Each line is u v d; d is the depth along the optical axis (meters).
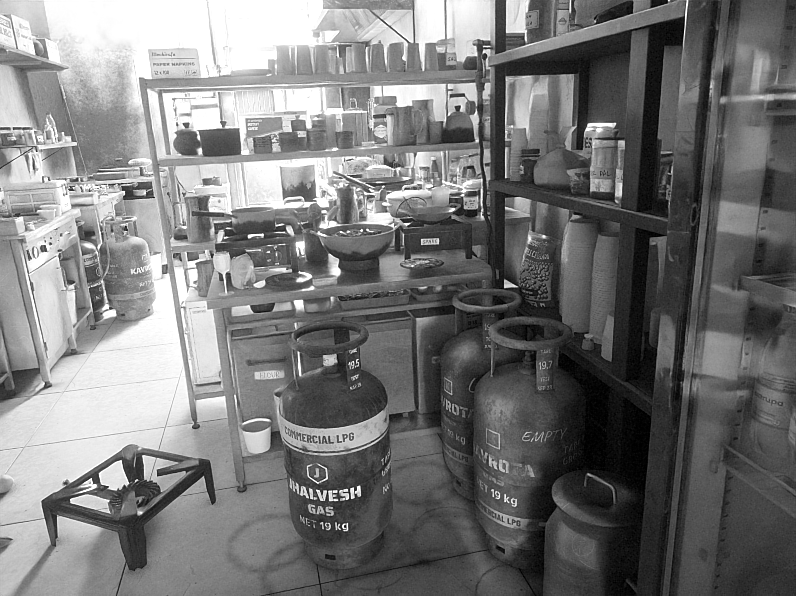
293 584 1.815
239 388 2.307
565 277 1.991
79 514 1.930
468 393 2.018
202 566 1.907
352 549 1.853
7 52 3.877
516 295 2.073
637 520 1.394
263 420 2.348
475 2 3.401
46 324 3.342
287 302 2.468
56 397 3.184
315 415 1.693
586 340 1.849
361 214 3.050
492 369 1.799
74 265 4.135
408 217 2.645
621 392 1.621
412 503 2.172
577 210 1.745
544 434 1.662
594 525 1.390
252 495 2.262
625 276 1.563
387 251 2.666
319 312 2.322
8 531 2.119
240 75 2.496
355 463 1.740
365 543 1.843
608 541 1.411
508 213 3.006
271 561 1.915
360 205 3.036
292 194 4.665
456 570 1.842
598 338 1.887
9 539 2.048
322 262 2.511
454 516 2.091
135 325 4.309
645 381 1.614
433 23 4.185
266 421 2.342
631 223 1.496
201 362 2.806
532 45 1.910
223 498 2.252
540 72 2.297
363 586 1.795
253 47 6.413
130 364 3.590
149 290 4.454
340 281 2.198
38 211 3.572
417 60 2.612
